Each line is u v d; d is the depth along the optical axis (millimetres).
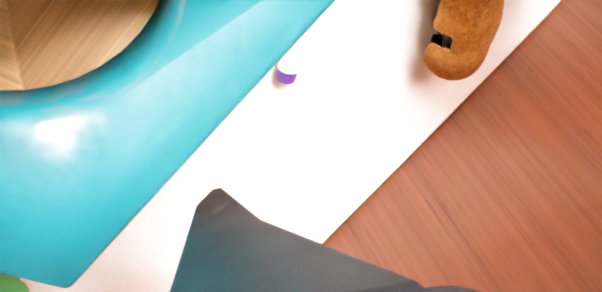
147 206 292
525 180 297
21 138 101
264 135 290
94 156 109
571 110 291
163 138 112
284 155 303
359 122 308
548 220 285
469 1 253
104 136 107
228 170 296
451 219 316
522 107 307
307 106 289
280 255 74
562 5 307
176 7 100
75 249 121
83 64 136
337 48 273
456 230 313
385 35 279
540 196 290
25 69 152
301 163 311
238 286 66
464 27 260
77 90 106
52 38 148
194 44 102
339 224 354
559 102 296
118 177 113
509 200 299
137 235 301
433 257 317
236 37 104
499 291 291
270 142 294
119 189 115
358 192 342
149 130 109
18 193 107
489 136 314
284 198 323
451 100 323
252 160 298
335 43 271
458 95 322
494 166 309
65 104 105
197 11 98
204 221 102
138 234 301
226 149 287
